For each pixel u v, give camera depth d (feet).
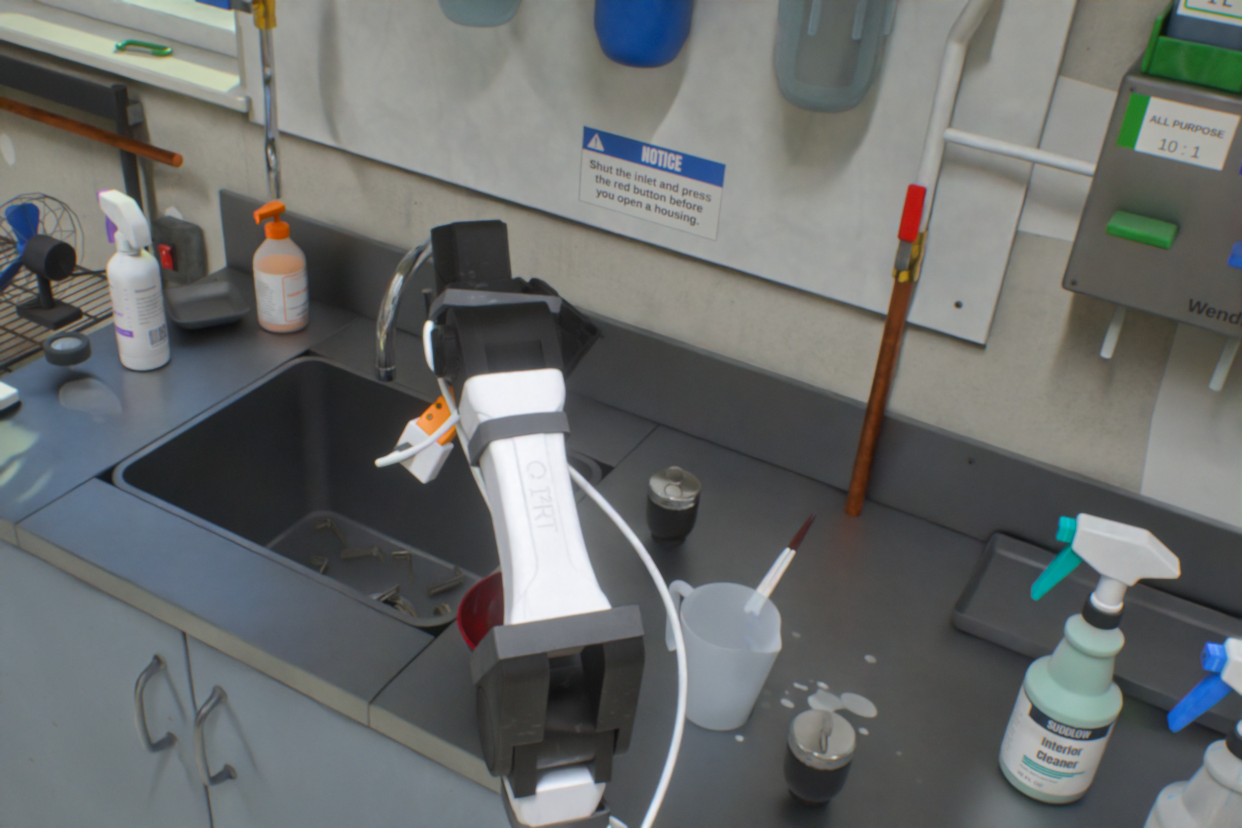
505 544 2.702
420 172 5.903
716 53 4.911
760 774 4.176
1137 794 4.222
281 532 6.390
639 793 4.074
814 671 4.597
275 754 4.830
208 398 5.791
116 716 5.328
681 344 5.633
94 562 4.807
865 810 4.083
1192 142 3.871
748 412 5.607
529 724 2.616
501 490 2.696
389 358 5.247
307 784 4.814
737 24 4.816
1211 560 4.855
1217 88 3.811
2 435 5.439
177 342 6.179
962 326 4.918
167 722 5.134
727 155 5.084
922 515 5.403
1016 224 4.640
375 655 4.504
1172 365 4.644
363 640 4.563
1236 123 3.788
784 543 5.207
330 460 6.413
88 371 5.906
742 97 4.940
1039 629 4.857
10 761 6.069
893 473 5.380
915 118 4.642
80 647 5.211
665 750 4.233
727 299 5.459
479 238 3.006
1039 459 5.076
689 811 4.029
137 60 6.512
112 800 5.711
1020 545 5.191
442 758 4.245
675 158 5.204
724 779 4.148
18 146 7.366
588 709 2.713
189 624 4.651
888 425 5.286
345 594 4.769
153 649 4.927
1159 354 4.651
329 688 4.389
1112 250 4.137
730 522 5.299
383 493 6.325
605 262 5.687
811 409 5.438
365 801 4.665
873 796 4.134
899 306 4.851
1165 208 3.998
